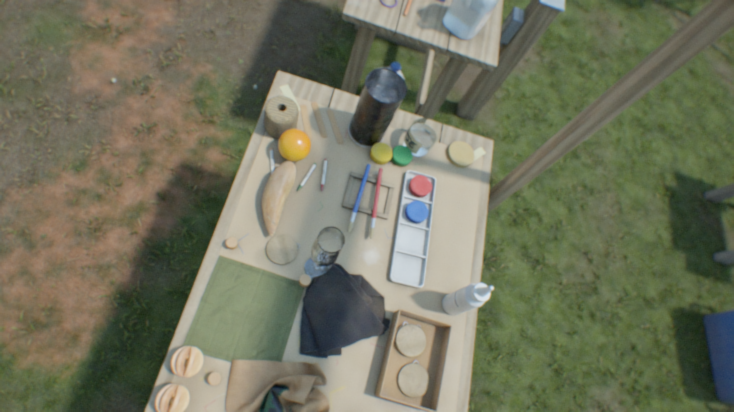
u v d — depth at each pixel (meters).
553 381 1.741
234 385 0.844
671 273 2.096
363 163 1.118
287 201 1.029
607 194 2.199
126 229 1.591
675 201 2.292
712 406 1.863
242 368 0.858
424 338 0.960
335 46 2.165
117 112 1.762
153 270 1.558
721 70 2.870
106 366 1.408
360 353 0.931
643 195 2.254
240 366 0.857
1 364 1.343
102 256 1.536
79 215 1.572
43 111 1.692
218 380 0.829
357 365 0.920
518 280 1.885
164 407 0.766
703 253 2.195
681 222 2.243
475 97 2.021
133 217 1.614
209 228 1.664
